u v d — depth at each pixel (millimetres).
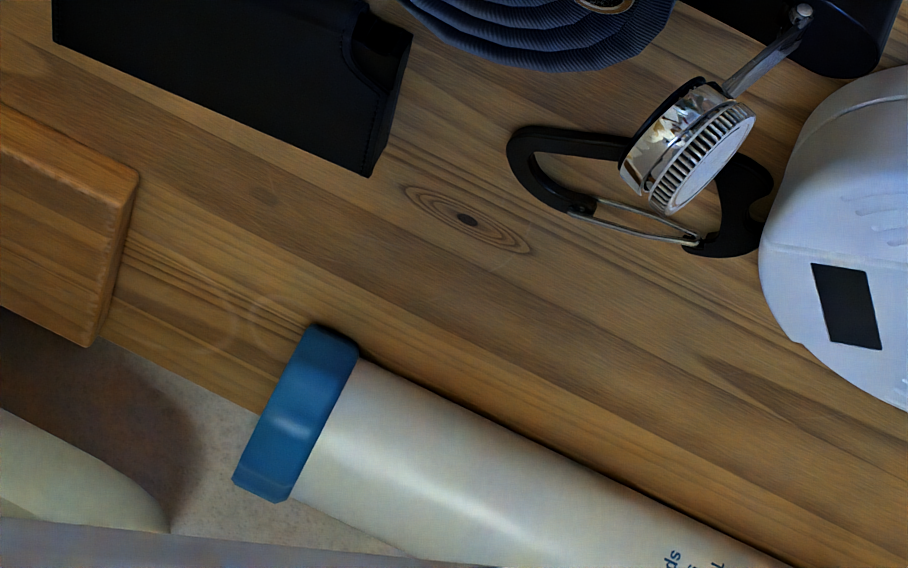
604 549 680
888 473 639
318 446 677
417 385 701
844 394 611
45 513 643
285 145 620
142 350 783
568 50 473
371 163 582
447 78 558
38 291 737
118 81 628
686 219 569
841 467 647
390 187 616
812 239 489
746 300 590
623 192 570
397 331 689
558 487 685
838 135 479
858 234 480
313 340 687
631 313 621
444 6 478
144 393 790
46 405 778
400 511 680
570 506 683
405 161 601
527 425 708
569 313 635
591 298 623
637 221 579
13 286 743
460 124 574
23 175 668
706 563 686
